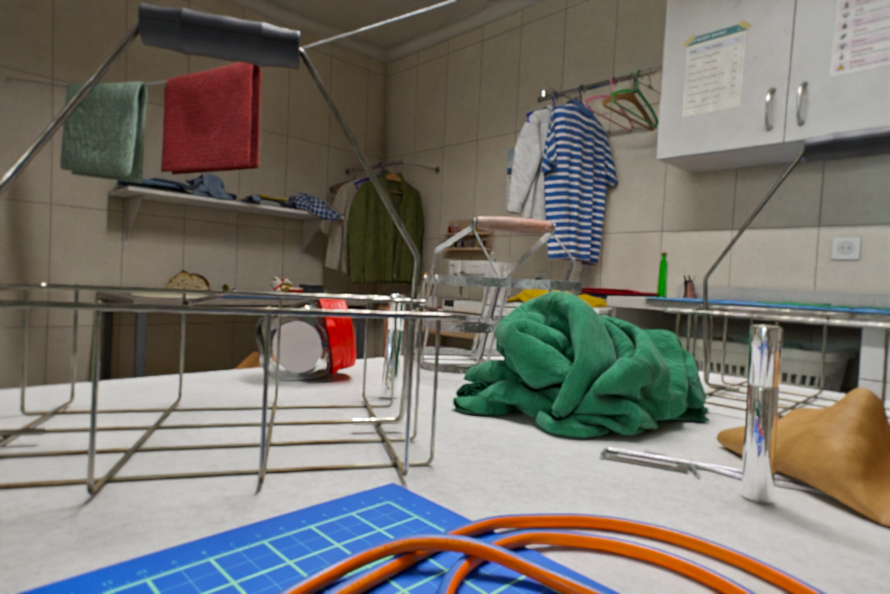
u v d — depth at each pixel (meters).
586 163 2.588
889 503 0.352
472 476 0.381
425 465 0.397
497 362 0.600
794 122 1.914
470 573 0.252
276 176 3.561
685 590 0.254
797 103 1.870
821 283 2.142
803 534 0.321
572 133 2.490
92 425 0.312
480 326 0.745
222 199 2.977
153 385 0.624
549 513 0.310
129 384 0.624
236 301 2.766
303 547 0.269
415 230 3.639
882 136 0.622
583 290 2.500
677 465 0.420
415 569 0.253
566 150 2.456
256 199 3.067
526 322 0.566
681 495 0.368
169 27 0.412
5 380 2.687
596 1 2.862
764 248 2.281
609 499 0.354
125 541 0.274
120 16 2.934
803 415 0.450
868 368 1.565
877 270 2.025
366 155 4.031
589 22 2.888
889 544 0.316
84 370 2.899
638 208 2.671
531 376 0.535
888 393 1.534
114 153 2.074
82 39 2.827
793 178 2.214
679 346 0.593
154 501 0.320
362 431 0.477
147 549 0.267
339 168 3.880
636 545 0.279
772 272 2.259
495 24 3.353
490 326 0.755
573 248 2.525
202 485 0.346
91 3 2.848
